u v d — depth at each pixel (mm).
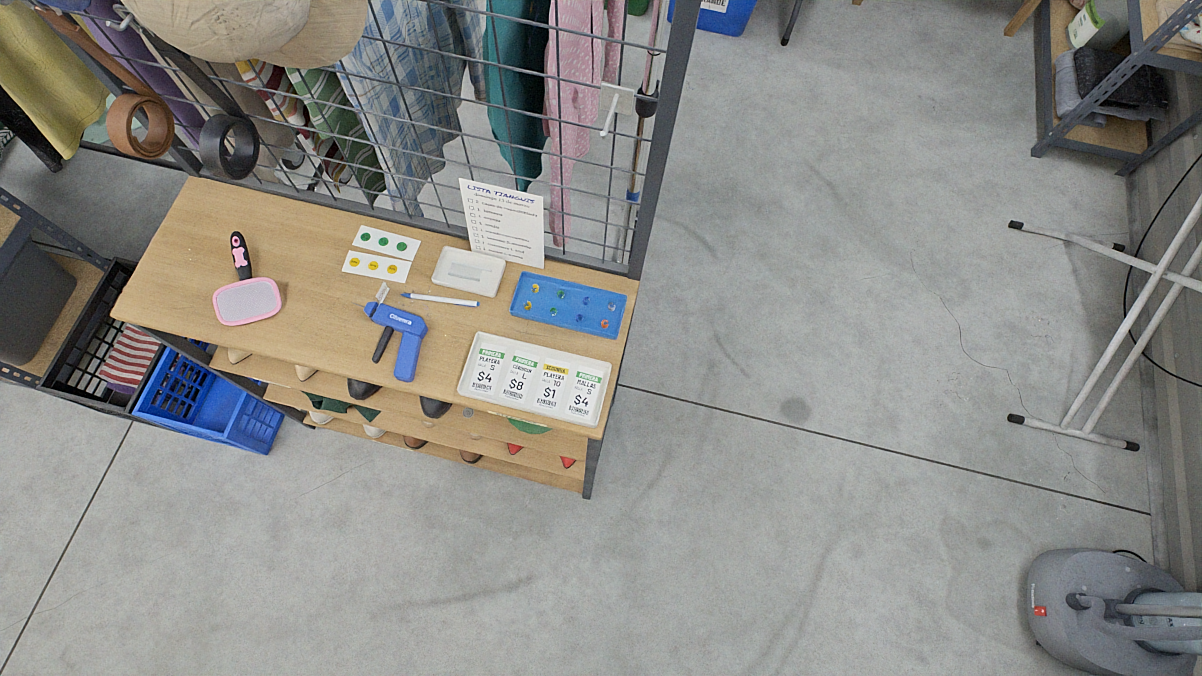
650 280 2193
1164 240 2204
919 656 1793
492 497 1910
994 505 1954
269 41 604
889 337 2146
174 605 1774
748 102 2490
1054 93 2405
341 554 1838
